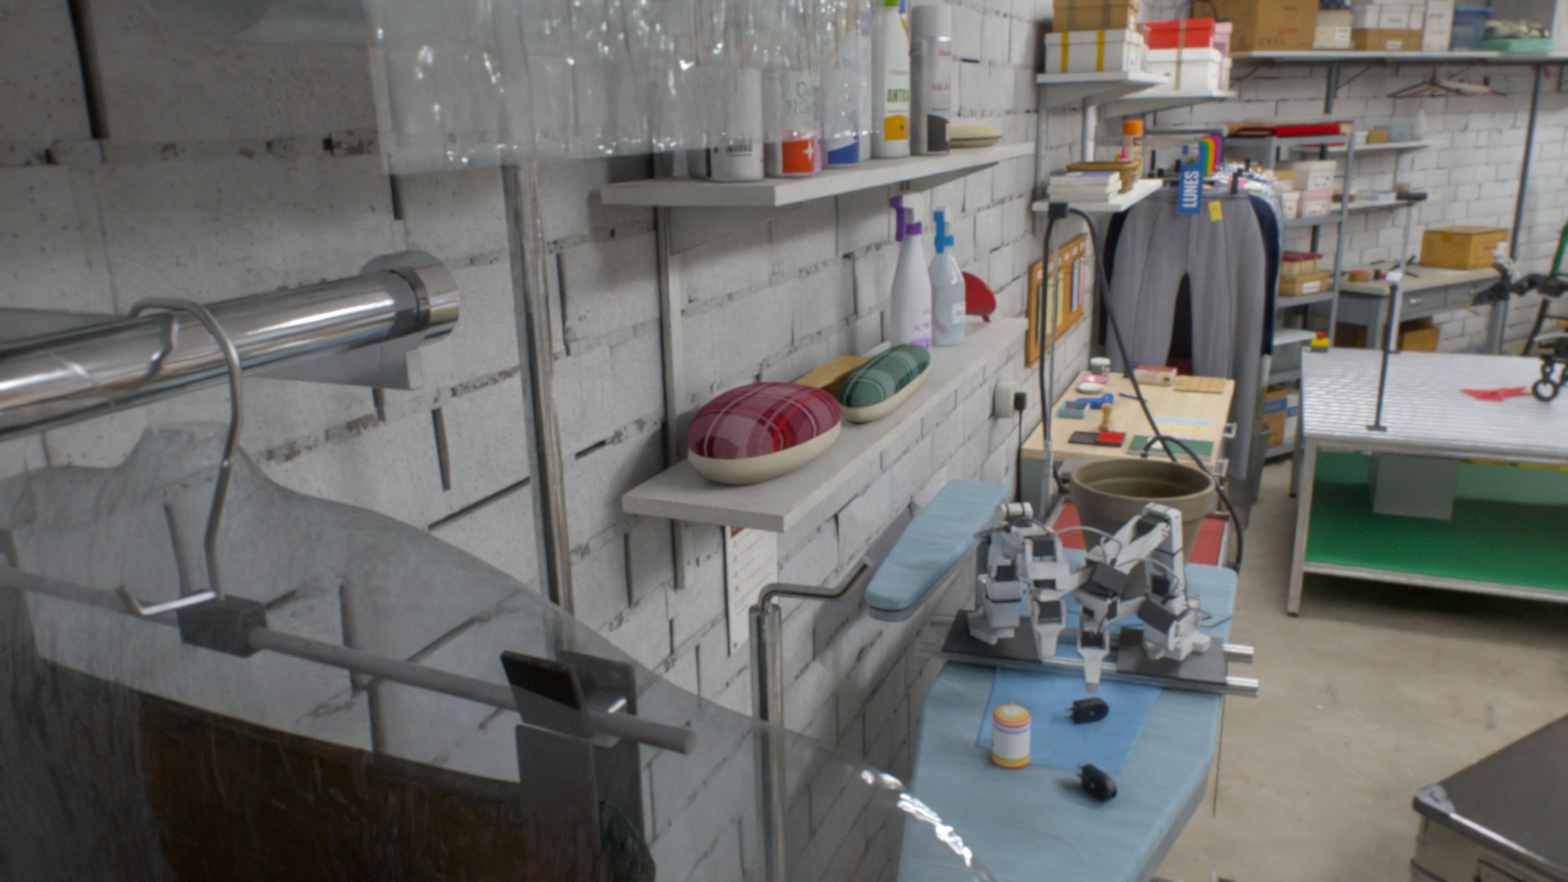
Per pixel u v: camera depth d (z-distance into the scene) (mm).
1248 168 4653
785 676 1712
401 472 914
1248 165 4650
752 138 1086
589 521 1177
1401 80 6329
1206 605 2025
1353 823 2904
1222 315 3924
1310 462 3907
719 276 1395
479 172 967
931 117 1587
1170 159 5535
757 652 771
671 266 1256
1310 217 5476
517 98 736
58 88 636
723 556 1479
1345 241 6392
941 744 1606
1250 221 3811
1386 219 6543
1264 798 3018
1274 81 5791
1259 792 3045
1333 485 4740
